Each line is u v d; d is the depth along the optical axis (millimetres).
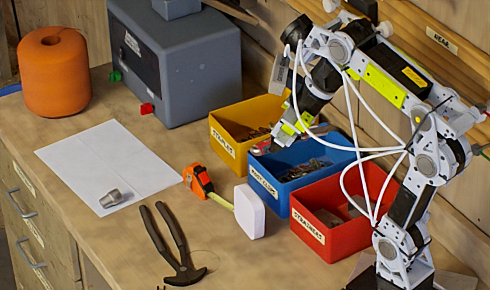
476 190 2251
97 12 3797
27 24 4542
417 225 2119
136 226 2454
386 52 1976
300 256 2364
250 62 2878
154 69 2665
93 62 3990
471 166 2241
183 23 2696
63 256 2616
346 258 2355
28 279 3016
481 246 2253
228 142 2565
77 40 2731
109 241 2418
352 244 2344
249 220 2390
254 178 2508
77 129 2743
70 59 2693
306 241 2384
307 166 2535
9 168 2803
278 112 2719
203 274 2317
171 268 2346
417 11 2206
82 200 2529
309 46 2029
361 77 2028
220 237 2418
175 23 2697
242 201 2398
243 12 2676
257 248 2388
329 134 2582
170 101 2680
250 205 2364
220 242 2406
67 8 4051
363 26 1977
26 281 3045
